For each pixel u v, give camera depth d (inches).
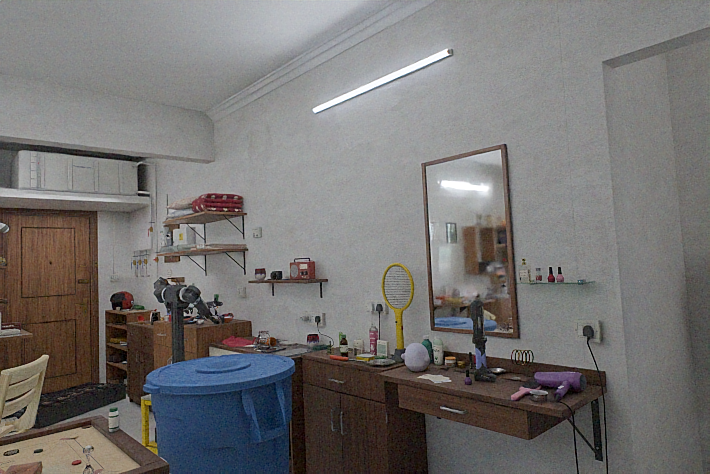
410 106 104.97
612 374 73.91
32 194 188.20
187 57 128.56
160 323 163.01
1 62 126.40
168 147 163.43
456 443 95.22
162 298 135.18
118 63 130.26
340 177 122.29
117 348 232.86
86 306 228.43
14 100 134.65
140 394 183.40
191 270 188.97
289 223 139.02
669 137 104.16
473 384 79.16
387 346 103.61
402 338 100.87
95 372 228.25
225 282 167.84
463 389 76.43
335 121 123.96
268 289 147.09
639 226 86.12
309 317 129.26
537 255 83.07
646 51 72.34
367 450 96.39
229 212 152.64
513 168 86.58
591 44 76.67
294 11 107.85
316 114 129.96
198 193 184.82
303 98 134.46
